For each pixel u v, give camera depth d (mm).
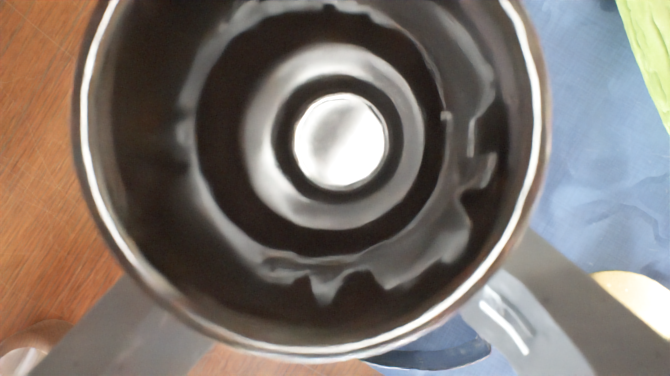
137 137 85
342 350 73
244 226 119
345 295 91
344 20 119
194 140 113
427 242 96
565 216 262
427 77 119
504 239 70
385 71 143
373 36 122
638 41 239
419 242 100
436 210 107
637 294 253
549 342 86
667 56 227
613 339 79
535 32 68
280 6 108
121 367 87
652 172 259
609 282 256
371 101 224
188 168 107
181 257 83
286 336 74
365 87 211
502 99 76
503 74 73
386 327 73
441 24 89
